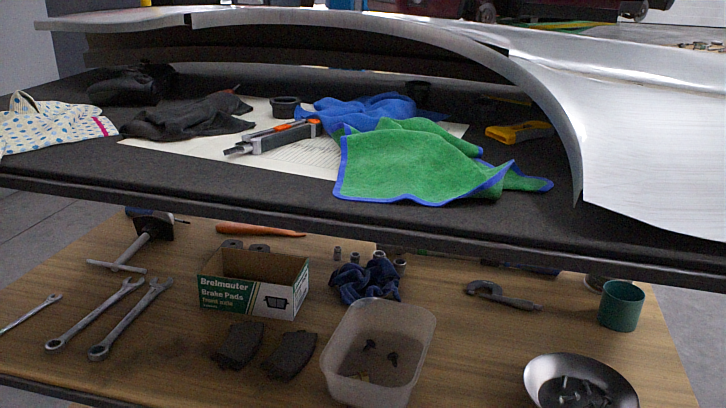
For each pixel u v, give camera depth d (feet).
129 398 2.582
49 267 3.556
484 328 3.123
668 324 5.787
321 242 3.959
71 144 2.456
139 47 3.817
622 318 3.092
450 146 2.171
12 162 2.244
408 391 2.665
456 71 3.604
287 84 3.602
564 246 1.784
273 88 3.494
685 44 23.241
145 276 3.495
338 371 2.774
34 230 7.199
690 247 1.767
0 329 2.988
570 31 21.882
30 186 2.209
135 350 2.869
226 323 3.093
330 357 2.866
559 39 2.871
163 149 2.431
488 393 2.669
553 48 2.686
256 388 2.652
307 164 2.320
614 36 25.255
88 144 2.462
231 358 2.781
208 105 2.695
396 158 2.170
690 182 1.859
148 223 3.859
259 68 4.023
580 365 2.725
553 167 2.378
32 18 8.061
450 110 3.152
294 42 3.750
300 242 3.950
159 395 2.593
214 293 3.155
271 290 3.071
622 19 30.159
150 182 2.104
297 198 2.013
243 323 3.034
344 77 3.839
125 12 3.186
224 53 3.772
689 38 25.406
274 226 2.003
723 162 1.938
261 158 2.367
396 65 3.653
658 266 1.732
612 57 2.632
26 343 2.893
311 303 3.288
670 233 1.851
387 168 2.142
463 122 2.945
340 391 2.651
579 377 2.713
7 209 7.719
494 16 19.996
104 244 3.841
